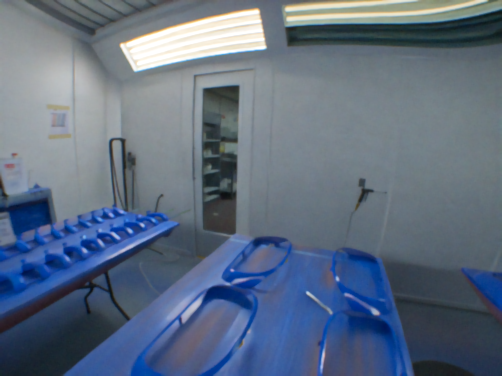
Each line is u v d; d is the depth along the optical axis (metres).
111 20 1.669
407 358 0.513
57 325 1.352
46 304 0.689
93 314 1.526
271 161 1.994
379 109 1.590
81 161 2.215
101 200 2.545
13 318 0.591
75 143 2.102
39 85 1.641
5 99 1.457
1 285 0.686
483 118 1.327
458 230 1.570
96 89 2.197
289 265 1.012
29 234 1.127
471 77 1.292
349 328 0.640
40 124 1.719
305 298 0.787
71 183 2.139
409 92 1.476
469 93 1.321
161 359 0.510
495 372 1.133
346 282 0.884
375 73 1.528
